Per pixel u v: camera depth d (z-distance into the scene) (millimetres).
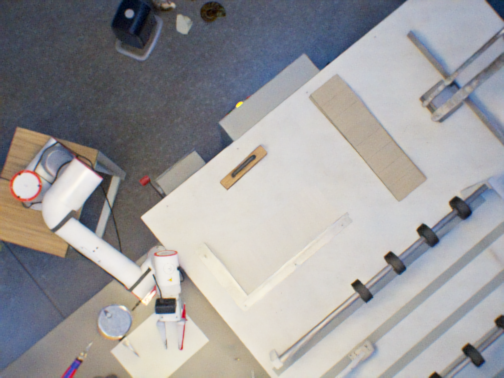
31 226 3174
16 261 3907
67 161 2717
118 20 3736
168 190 3182
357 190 2947
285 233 2924
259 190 2947
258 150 2919
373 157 2941
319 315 2893
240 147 2966
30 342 3861
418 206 2941
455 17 3027
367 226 2932
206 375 2984
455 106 2935
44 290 3891
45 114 3995
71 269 3903
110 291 3020
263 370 2986
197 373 2984
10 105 4000
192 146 3978
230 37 4045
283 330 2886
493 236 2925
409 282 2907
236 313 2893
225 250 2920
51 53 4033
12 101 4003
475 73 3001
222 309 2894
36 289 3891
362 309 2895
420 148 2967
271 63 4029
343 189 2948
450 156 2963
